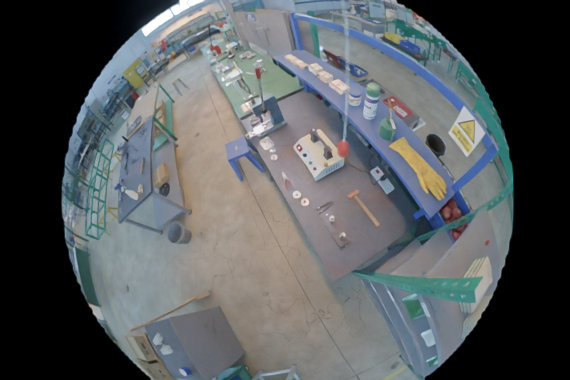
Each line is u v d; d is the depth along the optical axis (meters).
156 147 2.972
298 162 1.412
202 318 1.508
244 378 1.402
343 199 1.249
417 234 1.636
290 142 1.491
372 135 0.808
